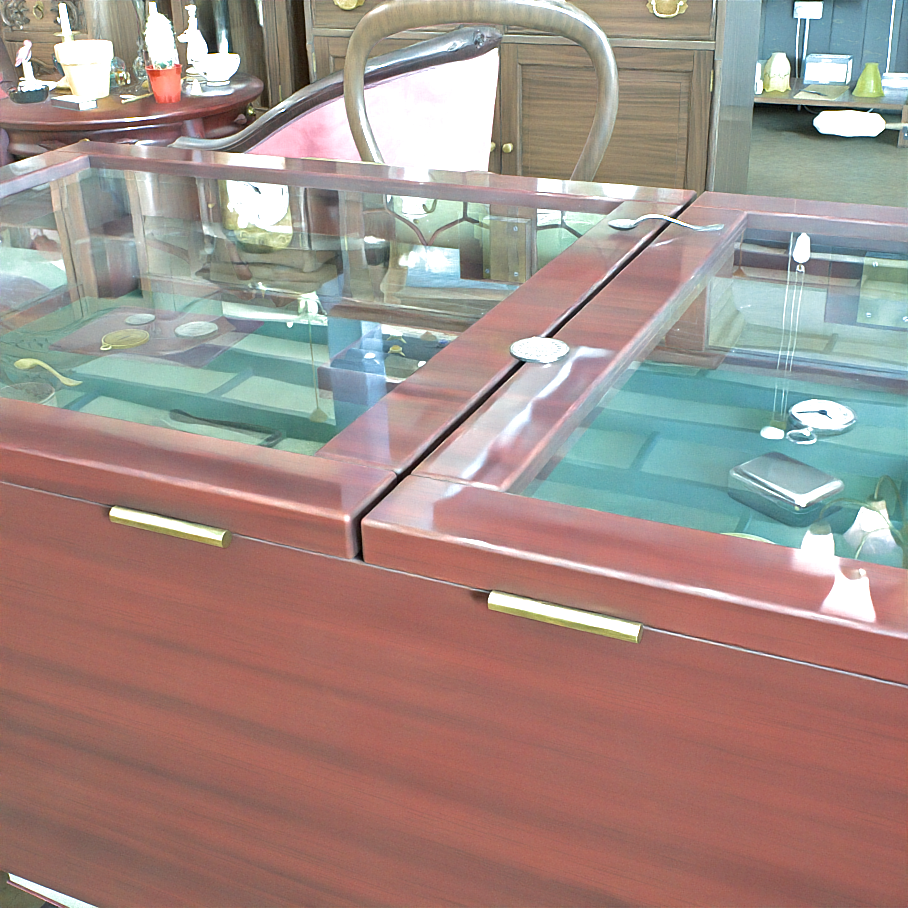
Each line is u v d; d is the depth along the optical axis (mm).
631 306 707
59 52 3044
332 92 2492
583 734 496
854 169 4707
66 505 571
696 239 821
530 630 485
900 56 5478
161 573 563
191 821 635
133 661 599
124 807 655
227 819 621
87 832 680
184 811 634
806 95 5155
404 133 2567
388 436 560
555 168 3393
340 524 497
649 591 447
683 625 447
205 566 549
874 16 5454
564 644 481
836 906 479
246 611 550
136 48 3895
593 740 496
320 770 575
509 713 509
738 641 440
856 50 5544
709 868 498
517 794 527
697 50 3094
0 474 574
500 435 558
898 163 4771
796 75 5632
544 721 502
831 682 437
